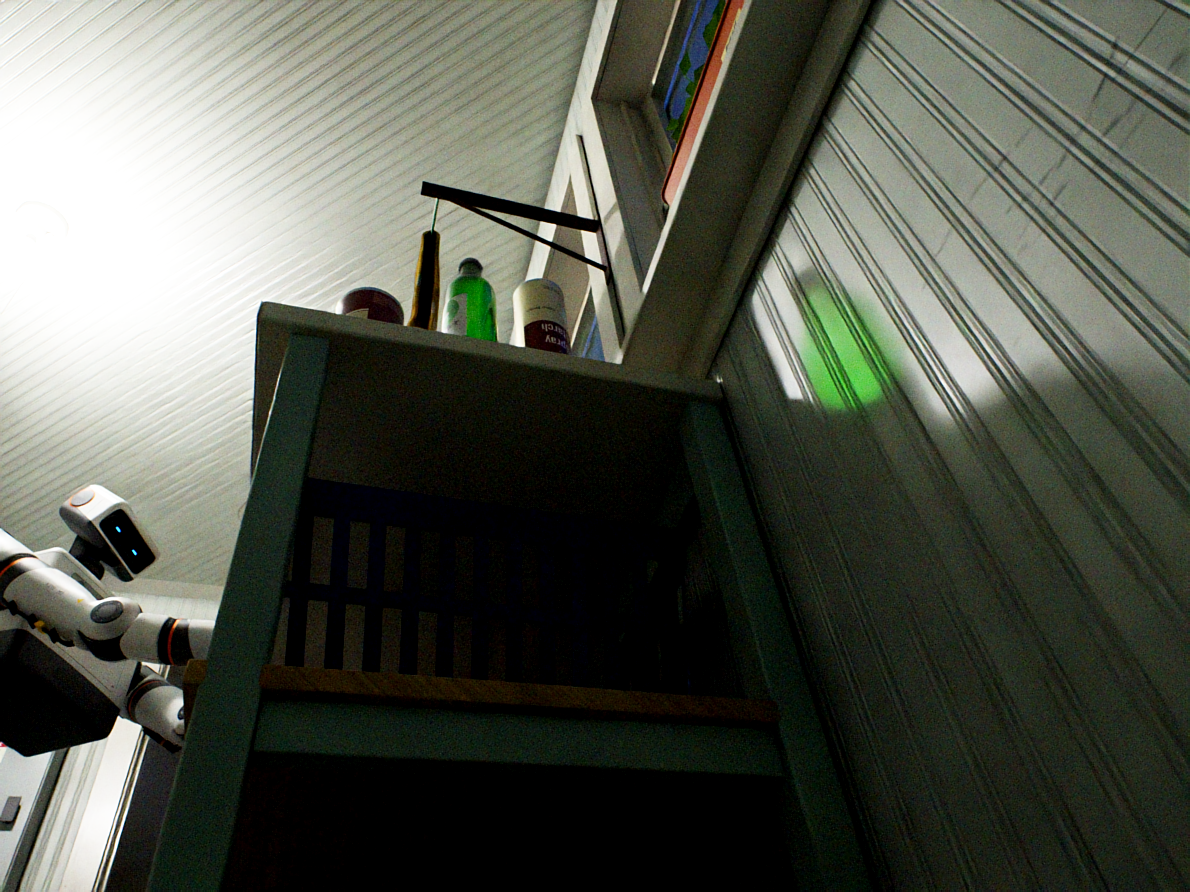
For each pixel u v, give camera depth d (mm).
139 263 2280
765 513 842
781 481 819
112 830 2532
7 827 2358
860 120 767
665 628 805
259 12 1922
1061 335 510
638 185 1587
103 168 2108
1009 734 507
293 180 2179
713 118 891
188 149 2101
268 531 670
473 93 2088
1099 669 454
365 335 867
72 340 2407
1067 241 515
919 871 565
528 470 1011
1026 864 482
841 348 747
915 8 707
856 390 715
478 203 1542
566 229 2042
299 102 2057
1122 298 471
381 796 689
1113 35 502
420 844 750
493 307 1023
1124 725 435
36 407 2539
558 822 751
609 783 716
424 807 708
